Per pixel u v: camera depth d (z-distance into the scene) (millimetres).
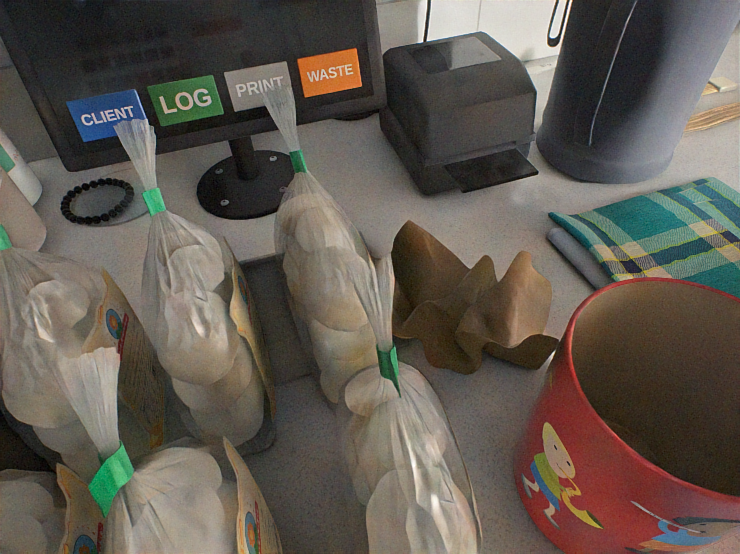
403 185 459
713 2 323
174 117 365
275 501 269
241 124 383
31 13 314
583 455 182
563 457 197
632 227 390
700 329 215
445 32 561
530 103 404
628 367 252
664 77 362
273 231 424
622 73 378
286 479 277
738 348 206
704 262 360
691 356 226
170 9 334
